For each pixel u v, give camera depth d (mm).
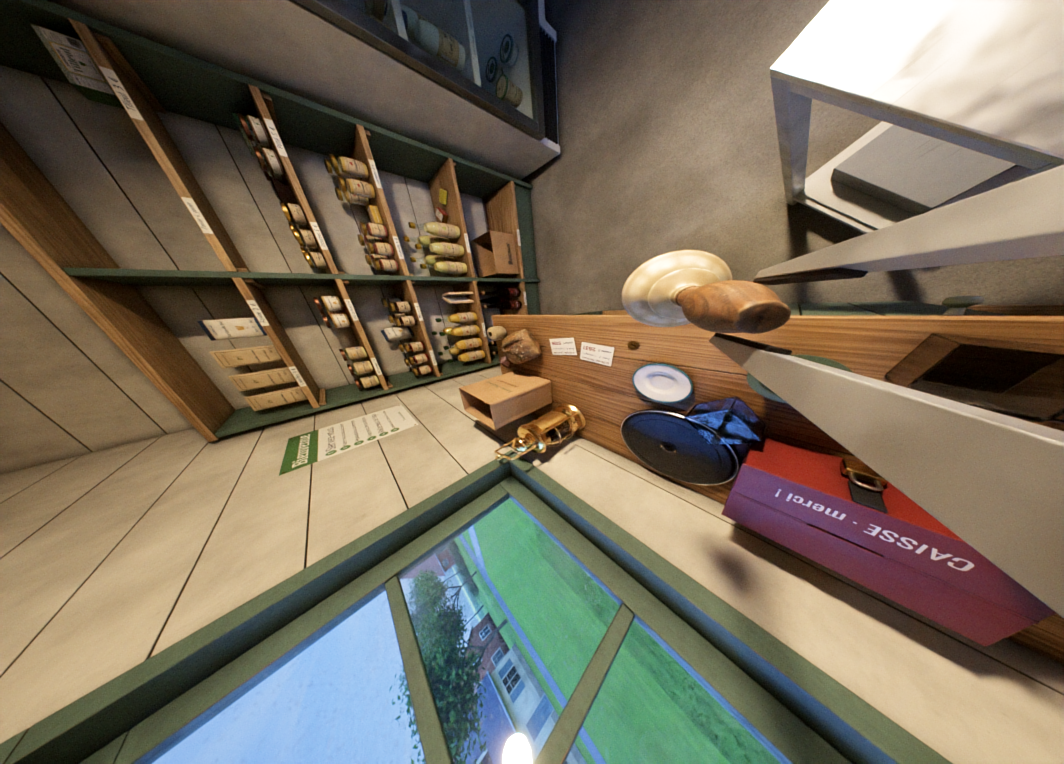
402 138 1043
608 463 669
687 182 992
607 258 1365
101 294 716
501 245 1551
